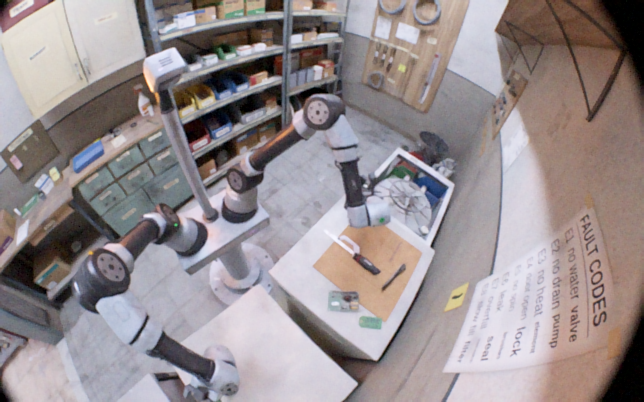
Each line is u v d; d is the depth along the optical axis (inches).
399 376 20.56
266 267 64.77
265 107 83.17
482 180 41.17
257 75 71.13
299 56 91.54
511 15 19.75
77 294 9.51
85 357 35.95
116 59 34.51
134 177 53.63
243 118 78.32
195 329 51.80
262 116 85.27
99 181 43.94
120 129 49.76
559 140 13.97
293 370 23.97
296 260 34.31
